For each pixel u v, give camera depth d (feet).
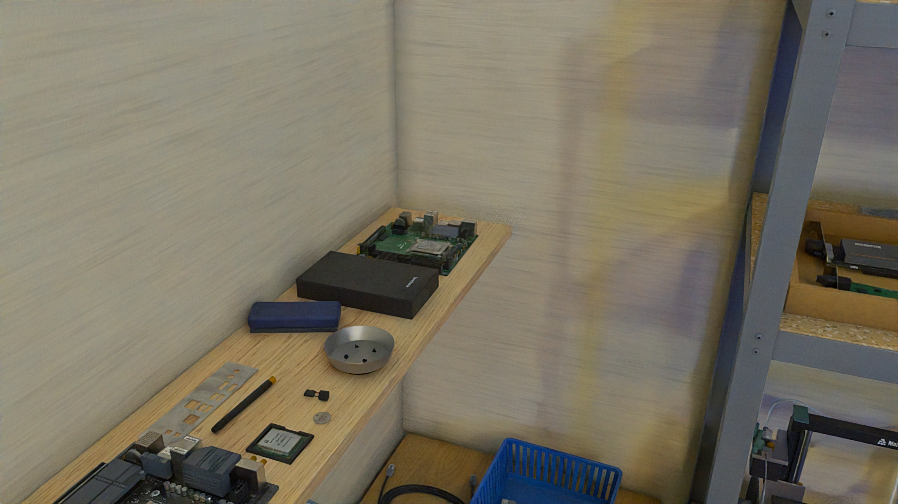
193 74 2.778
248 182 3.219
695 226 4.147
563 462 4.832
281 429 2.669
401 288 3.470
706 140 3.938
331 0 3.620
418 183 4.697
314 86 3.602
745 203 3.995
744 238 4.000
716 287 4.244
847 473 4.405
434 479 5.047
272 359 3.096
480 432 5.334
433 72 4.358
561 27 3.982
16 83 2.095
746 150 3.884
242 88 3.071
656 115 3.982
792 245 2.449
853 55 3.531
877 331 2.586
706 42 3.746
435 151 4.561
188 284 2.950
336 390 2.900
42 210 2.246
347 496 4.808
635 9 3.808
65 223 2.335
